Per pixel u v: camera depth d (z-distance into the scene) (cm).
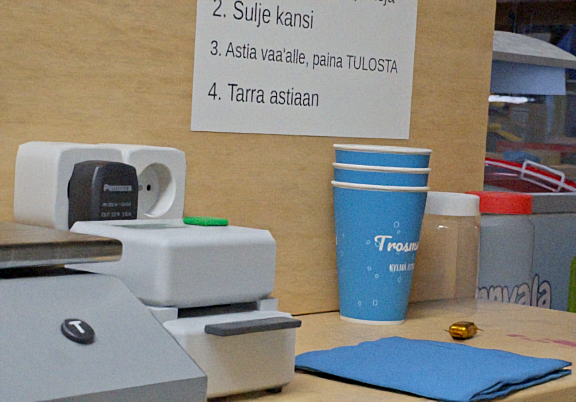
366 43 130.3
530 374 98.3
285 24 121.6
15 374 67.5
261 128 120.4
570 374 105.0
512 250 434.4
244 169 119.3
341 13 127.2
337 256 125.4
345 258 123.9
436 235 141.5
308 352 101.6
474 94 144.5
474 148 145.3
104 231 88.6
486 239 423.0
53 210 98.4
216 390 85.9
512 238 433.9
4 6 99.3
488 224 423.1
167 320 85.3
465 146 144.1
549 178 486.6
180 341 83.7
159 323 77.4
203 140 115.3
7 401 65.4
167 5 111.0
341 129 128.6
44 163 98.9
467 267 146.2
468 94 143.7
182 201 107.7
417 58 136.6
